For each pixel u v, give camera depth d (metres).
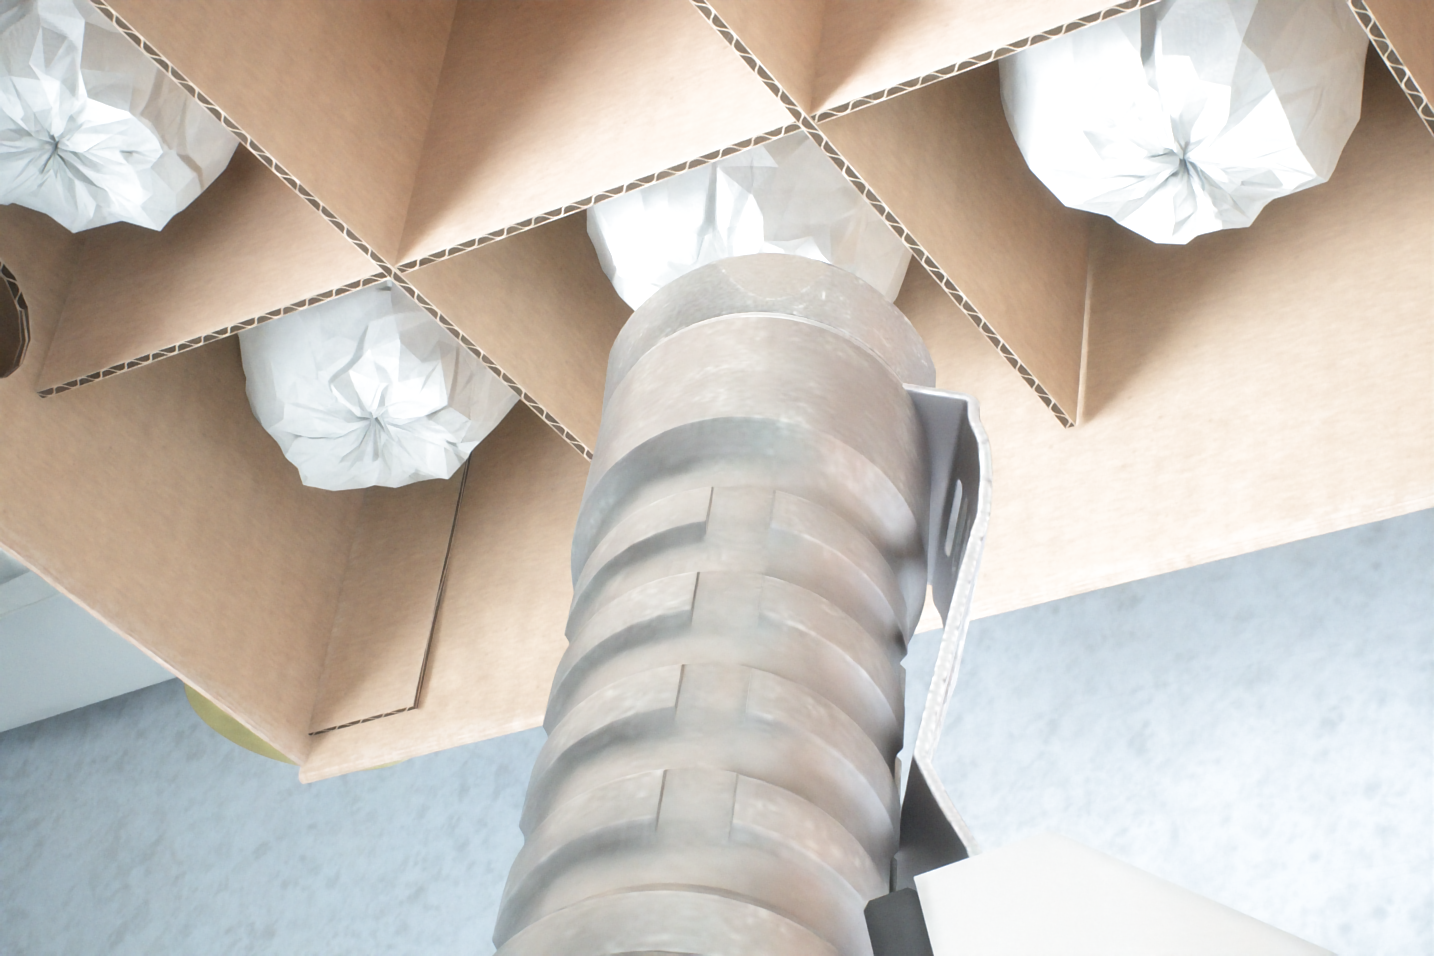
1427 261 0.597
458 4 0.652
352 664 0.723
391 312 0.663
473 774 0.935
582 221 0.674
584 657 0.115
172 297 0.653
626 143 0.586
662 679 0.110
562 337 0.656
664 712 0.108
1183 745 0.767
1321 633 0.760
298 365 0.669
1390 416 0.581
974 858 0.099
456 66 0.639
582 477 0.715
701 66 0.586
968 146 0.612
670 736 0.107
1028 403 0.640
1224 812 0.747
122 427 0.689
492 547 0.720
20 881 1.055
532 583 0.704
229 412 0.722
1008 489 0.630
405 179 0.621
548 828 0.105
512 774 0.923
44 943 1.025
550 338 0.652
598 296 0.673
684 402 0.128
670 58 0.594
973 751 0.811
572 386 0.655
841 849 0.104
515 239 0.650
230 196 0.663
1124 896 0.092
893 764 0.115
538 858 0.104
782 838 0.102
